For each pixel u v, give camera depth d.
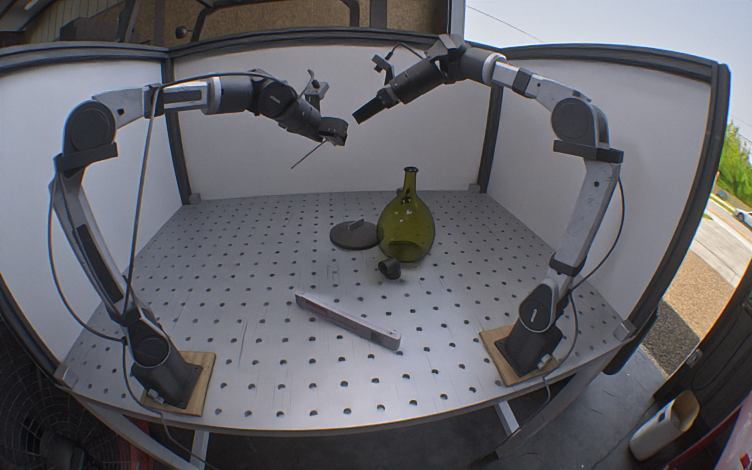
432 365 0.443
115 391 0.302
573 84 0.601
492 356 0.446
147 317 0.299
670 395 0.895
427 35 0.818
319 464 0.914
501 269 0.693
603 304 0.556
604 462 0.732
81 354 0.335
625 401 0.999
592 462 0.759
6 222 0.184
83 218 0.185
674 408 0.674
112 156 0.186
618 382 1.128
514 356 0.429
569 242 0.317
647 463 0.602
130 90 0.188
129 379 0.334
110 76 0.451
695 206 0.285
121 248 0.591
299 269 0.670
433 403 0.378
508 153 0.995
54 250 0.327
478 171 1.173
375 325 0.480
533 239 0.842
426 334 0.506
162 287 0.563
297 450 0.961
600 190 0.263
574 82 0.595
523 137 0.888
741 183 17.573
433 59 0.399
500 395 0.382
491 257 0.743
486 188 1.178
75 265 0.396
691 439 0.542
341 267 0.685
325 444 1.002
